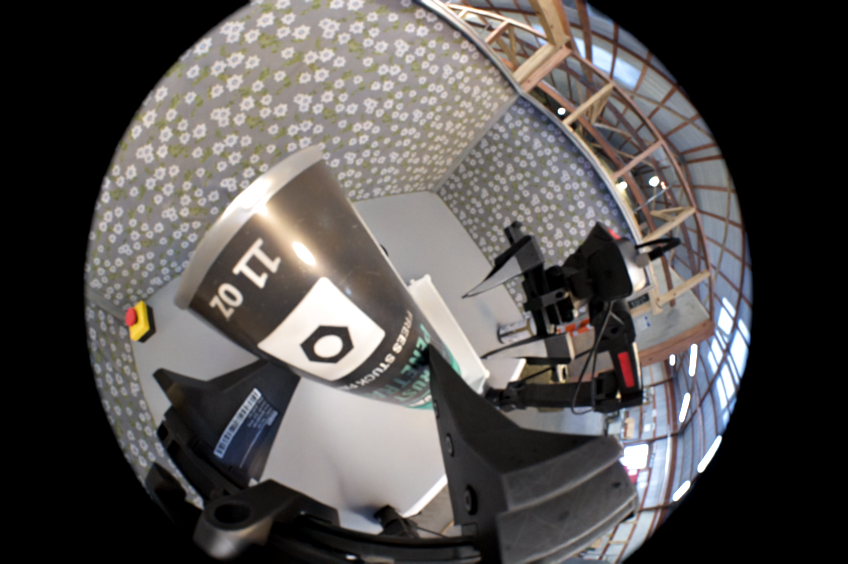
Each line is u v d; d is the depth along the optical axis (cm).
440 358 7.7
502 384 57.7
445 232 72.0
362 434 33.3
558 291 14.4
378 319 5.7
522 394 40.3
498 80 28.5
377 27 8.6
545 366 152.8
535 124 39.0
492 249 75.4
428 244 64.5
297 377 8.2
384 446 34.1
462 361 51.1
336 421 32.0
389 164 48.6
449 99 32.8
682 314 66.0
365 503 25.2
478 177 64.2
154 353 11.7
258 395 5.5
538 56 44.1
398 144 42.4
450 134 48.0
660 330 92.5
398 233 59.7
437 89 28.2
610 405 20.5
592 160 32.1
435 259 63.3
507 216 64.3
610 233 12.8
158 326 14.4
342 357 5.1
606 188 33.8
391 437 35.8
